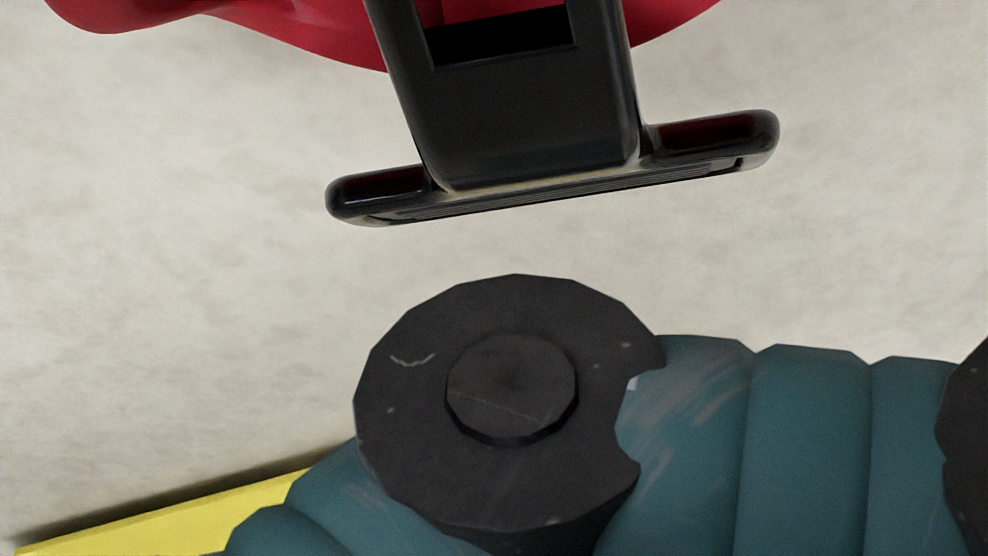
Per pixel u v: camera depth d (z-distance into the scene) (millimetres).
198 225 202
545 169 128
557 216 202
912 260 213
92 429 247
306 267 211
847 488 54
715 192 199
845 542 54
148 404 241
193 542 273
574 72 117
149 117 184
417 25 112
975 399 56
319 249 207
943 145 192
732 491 55
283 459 257
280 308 219
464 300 63
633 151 127
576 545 56
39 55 175
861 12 172
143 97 181
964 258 213
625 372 59
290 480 255
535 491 56
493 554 56
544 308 62
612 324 61
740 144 133
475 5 143
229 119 185
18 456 254
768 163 194
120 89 180
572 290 63
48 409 242
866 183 198
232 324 222
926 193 200
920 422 55
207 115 184
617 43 115
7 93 180
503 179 130
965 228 207
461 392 59
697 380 58
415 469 57
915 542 53
